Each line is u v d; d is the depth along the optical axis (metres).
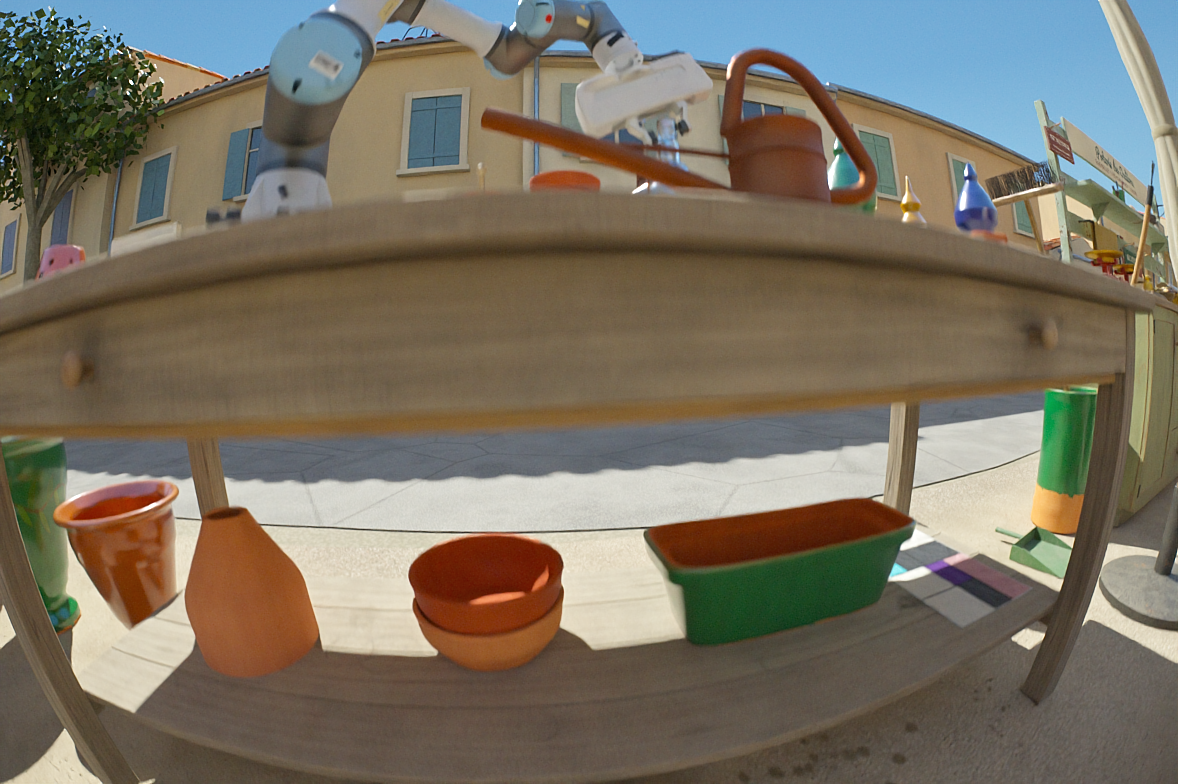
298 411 0.280
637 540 1.585
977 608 0.595
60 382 0.238
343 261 0.276
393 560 1.411
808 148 0.382
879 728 0.602
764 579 0.631
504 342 0.295
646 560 1.427
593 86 0.537
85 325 0.240
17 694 0.292
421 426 0.314
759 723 0.471
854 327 0.328
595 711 0.523
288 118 0.338
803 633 0.653
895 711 0.631
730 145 0.430
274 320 0.272
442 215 0.248
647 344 0.308
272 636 0.535
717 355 0.315
